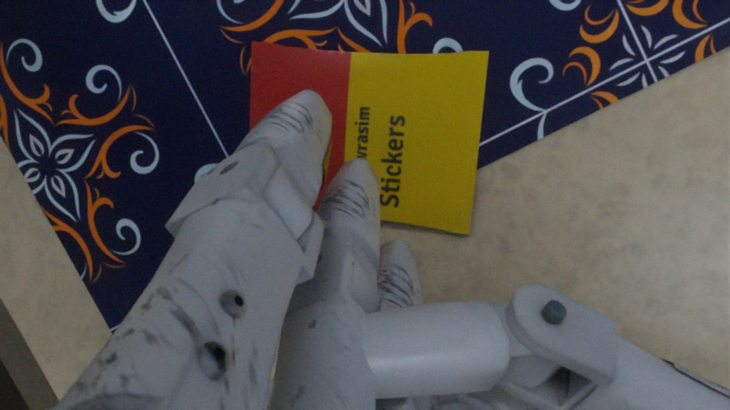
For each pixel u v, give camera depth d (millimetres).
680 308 153
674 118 145
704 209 148
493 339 65
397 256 102
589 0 144
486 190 158
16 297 196
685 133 145
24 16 176
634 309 155
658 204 150
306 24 159
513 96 151
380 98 155
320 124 83
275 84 161
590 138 150
